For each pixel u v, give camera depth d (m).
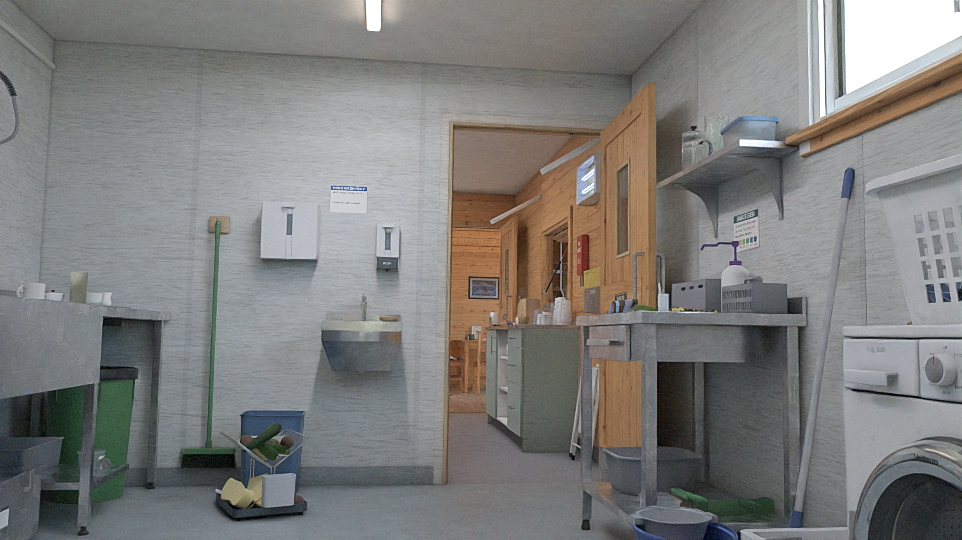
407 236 4.320
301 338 4.201
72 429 3.624
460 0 3.581
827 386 2.496
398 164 4.345
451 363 11.187
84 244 4.092
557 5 3.618
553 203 6.566
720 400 3.270
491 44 4.115
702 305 3.081
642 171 3.661
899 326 1.364
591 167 5.255
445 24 3.860
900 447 1.307
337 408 4.198
